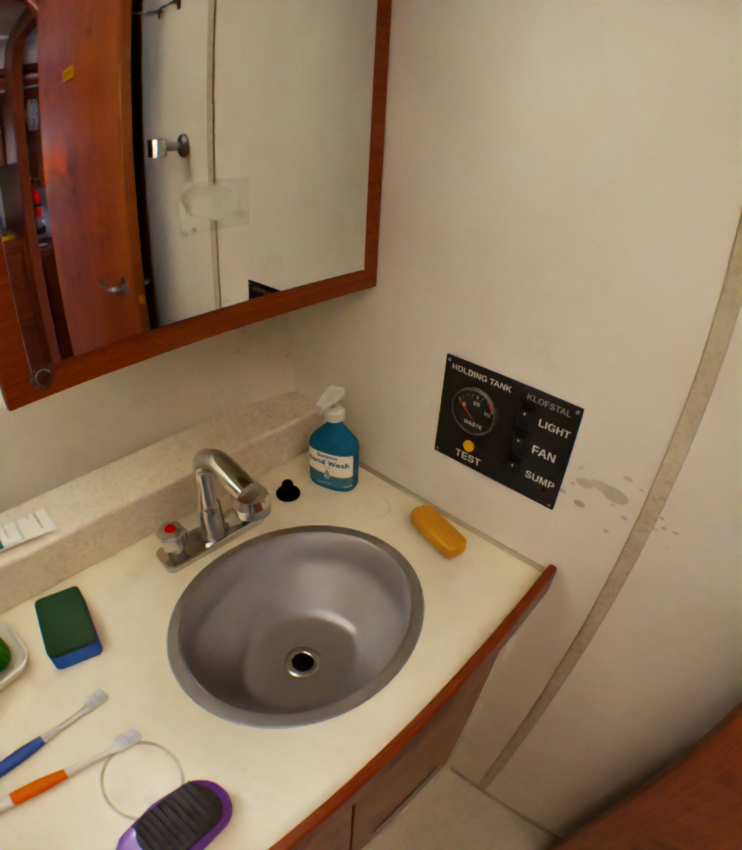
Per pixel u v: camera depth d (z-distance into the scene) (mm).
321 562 726
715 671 510
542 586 611
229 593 660
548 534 636
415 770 724
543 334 543
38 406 635
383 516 748
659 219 408
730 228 364
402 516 750
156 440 773
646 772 643
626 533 552
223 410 833
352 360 775
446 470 723
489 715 881
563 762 781
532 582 642
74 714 423
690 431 456
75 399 669
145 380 731
